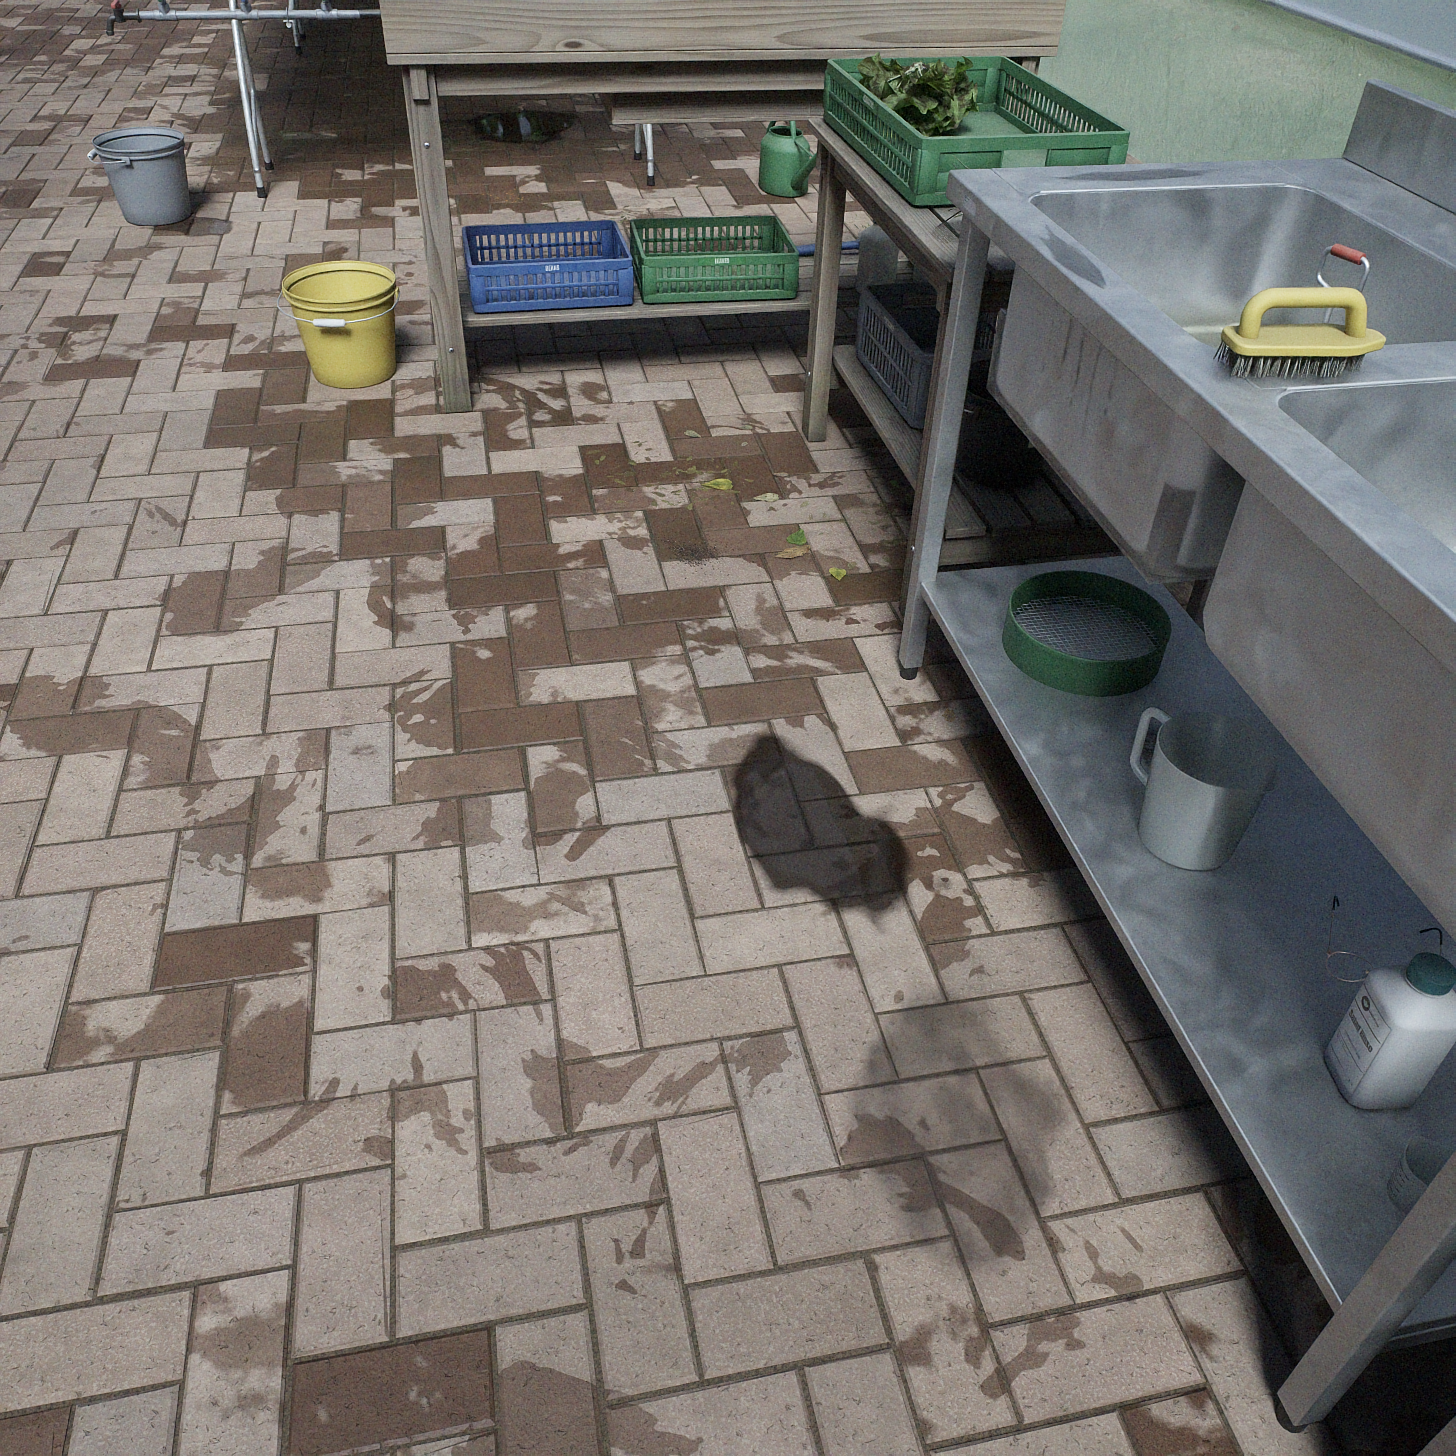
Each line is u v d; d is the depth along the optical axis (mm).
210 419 3068
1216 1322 1424
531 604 2492
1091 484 1601
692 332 3573
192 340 3427
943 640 2441
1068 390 1635
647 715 2236
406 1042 1682
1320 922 1604
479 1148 1568
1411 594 980
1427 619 966
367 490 2819
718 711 2250
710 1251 1470
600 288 3192
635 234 3191
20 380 3196
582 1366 1364
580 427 3092
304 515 2727
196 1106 1597
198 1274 1430
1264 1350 1401
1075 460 1637
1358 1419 1348
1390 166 1811
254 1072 1639
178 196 4099
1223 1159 1586
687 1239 1481
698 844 1988
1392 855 1127
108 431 2997
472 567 2588
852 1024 1728
